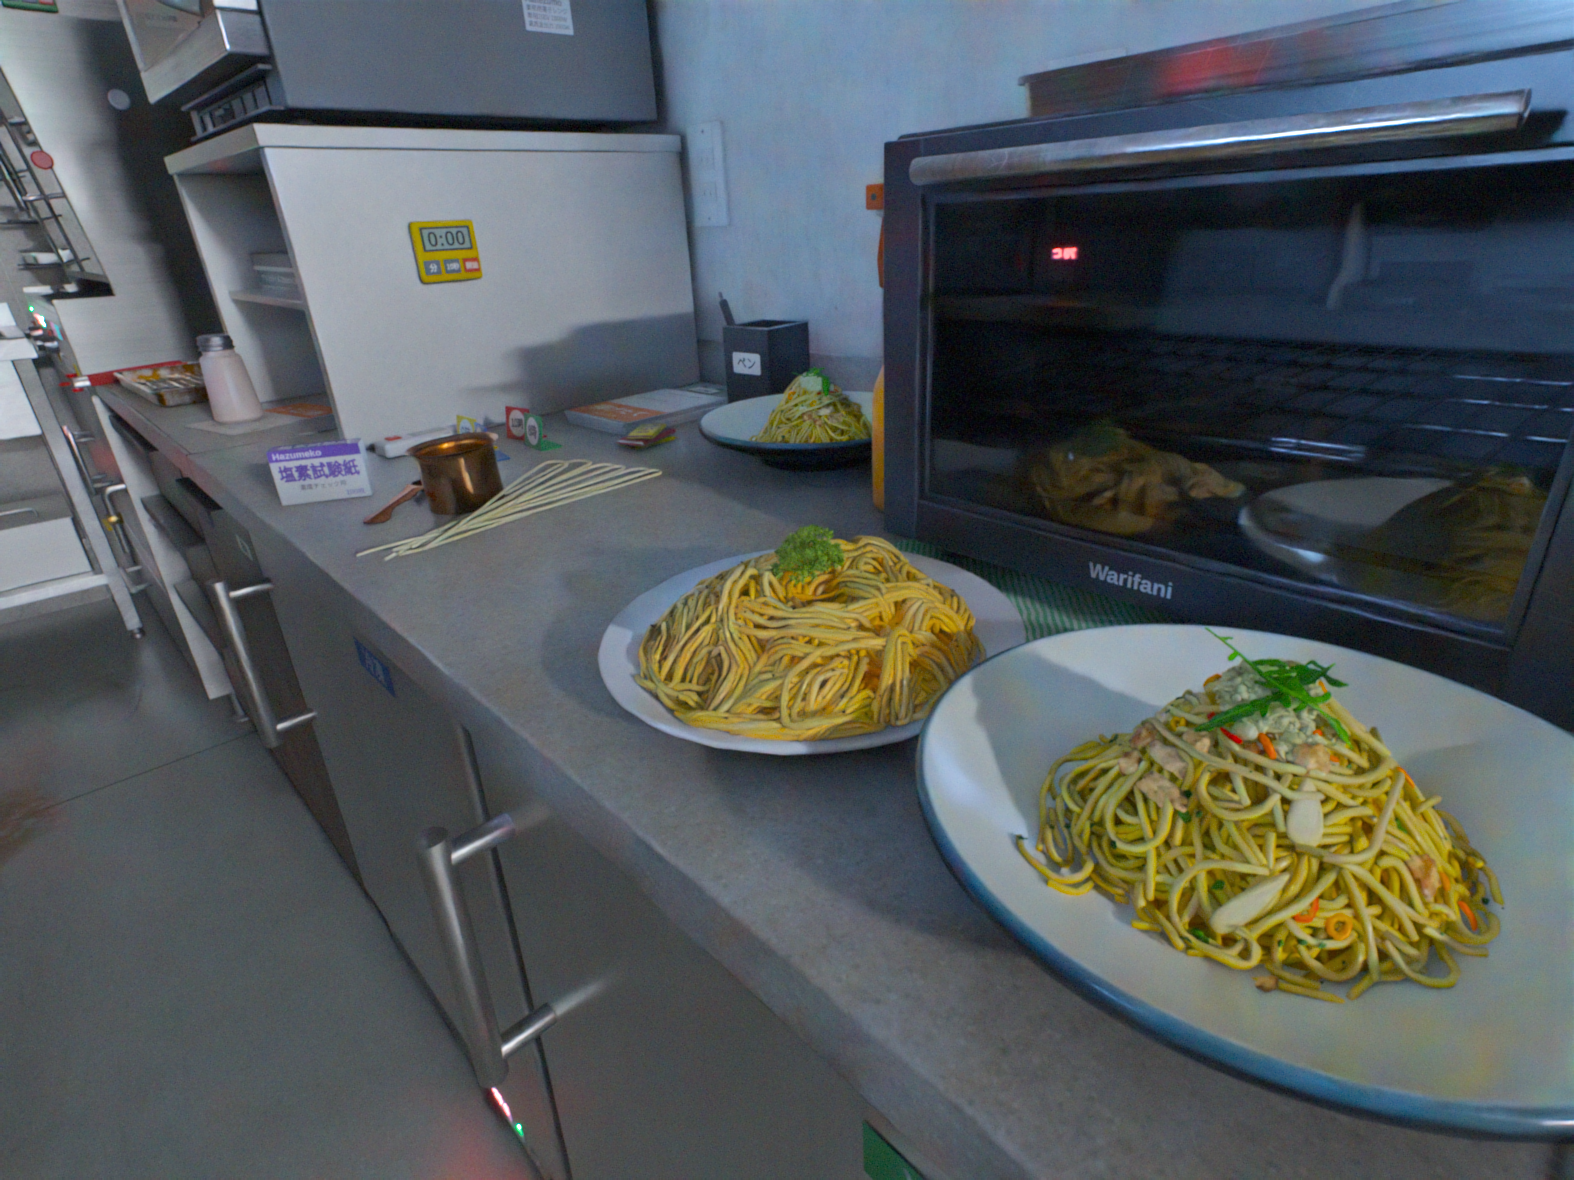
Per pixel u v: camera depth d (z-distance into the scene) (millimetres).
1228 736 265
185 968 1289
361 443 779
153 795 1693
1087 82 451
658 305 1158
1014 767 326
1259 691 268
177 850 1537
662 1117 525
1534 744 302
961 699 342
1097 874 275
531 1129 851
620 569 592
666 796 357
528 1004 727
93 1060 1156
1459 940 248
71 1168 1026
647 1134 559
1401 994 236
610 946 499
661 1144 543
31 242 2329
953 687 345
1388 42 355
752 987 303
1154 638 383
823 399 789
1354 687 348
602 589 561
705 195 1128
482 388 1025
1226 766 258
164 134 1555
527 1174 984
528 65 983
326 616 822
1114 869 271
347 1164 1008
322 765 1208
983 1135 225
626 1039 531
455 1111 1058
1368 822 254
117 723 1954
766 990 295
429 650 492
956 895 298
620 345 1135
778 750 344
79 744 1881
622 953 487
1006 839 285
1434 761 316
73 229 1638
